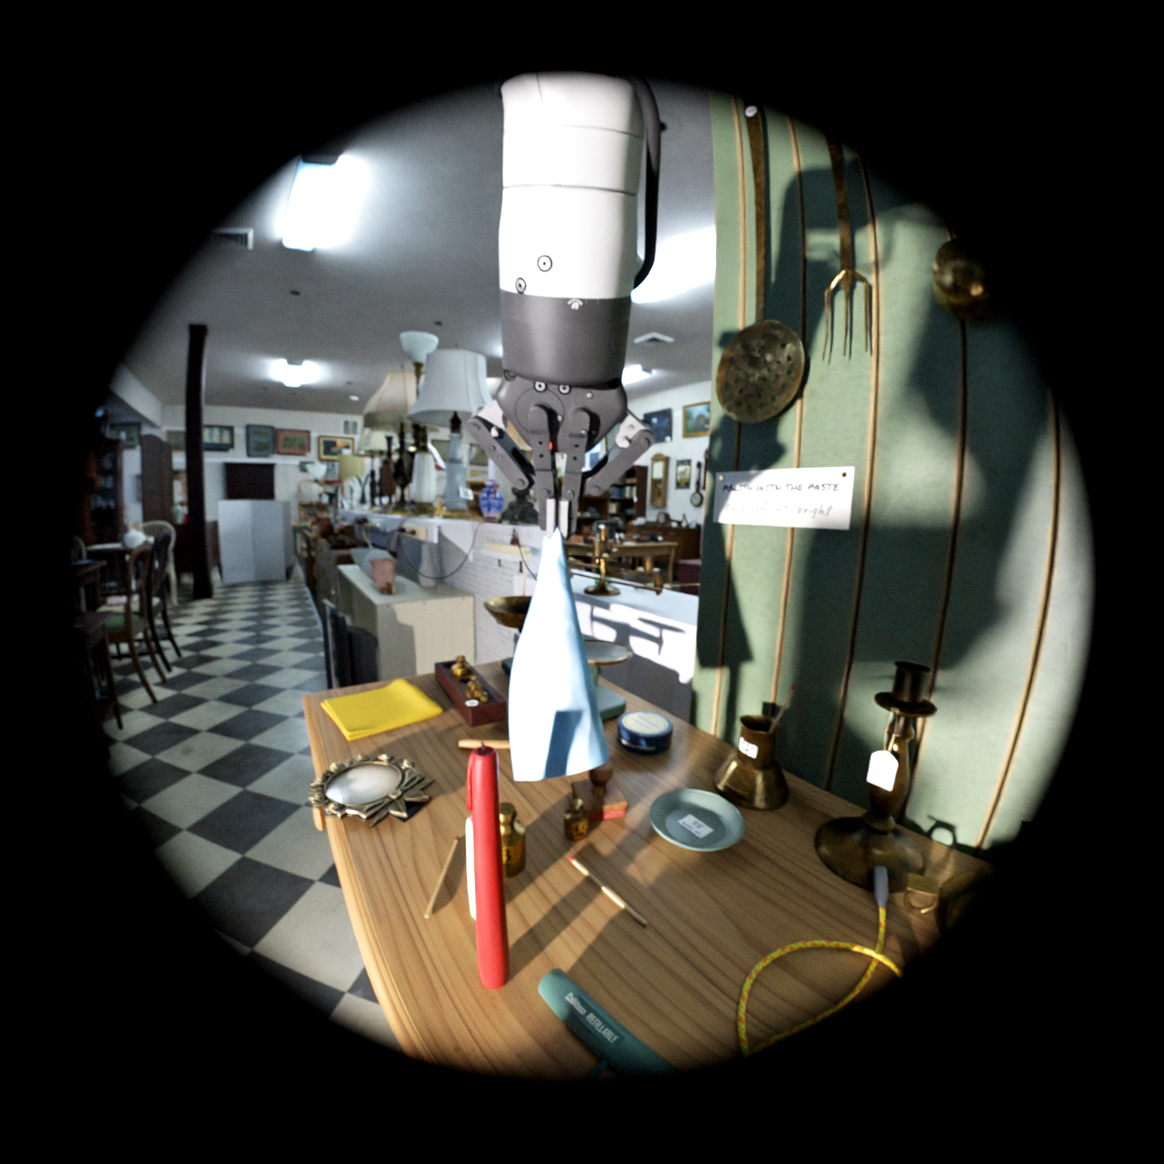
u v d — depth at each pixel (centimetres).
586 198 18.7
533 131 17.1
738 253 55.8
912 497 42.6
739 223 54.9
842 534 48.9
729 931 32.6
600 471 30.6
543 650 32.7
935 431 40.1
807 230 47.8
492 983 27.3
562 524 33.6
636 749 60.1
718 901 35.8
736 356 55.0
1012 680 35.8
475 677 72.2
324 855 132.4
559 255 20.1
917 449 41.7
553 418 28.2
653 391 784.0
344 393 813.8
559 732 31.4
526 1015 25.6
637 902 35.8
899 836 40.4
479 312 469.2
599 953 30.8
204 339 447.7
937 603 41.3
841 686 50.0
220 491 888.4
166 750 178.0
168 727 198.3
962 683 39.6
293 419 952.0
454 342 561.1
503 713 68.4
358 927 32.1
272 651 324.9
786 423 53.4
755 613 59.0
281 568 620.4
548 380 24.3
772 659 57.3
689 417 738.0
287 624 401.5
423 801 48.0
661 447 800.6
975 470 37.6
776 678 57.3
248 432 897.2
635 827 45.6
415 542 270.5
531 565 156.3
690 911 34.8
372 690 76.2
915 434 41.7
